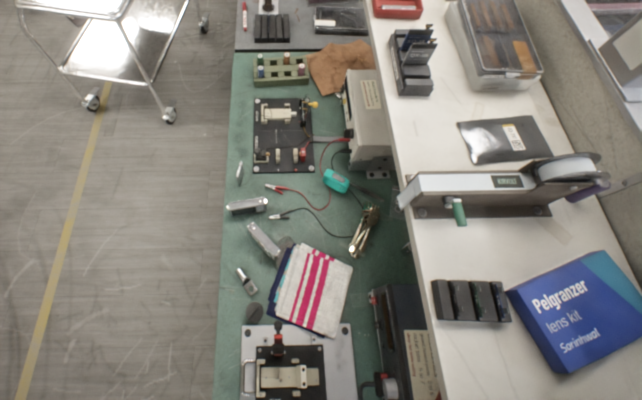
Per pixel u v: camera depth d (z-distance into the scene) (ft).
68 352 4.599
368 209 2.943
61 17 7.662
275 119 3.372
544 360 1.408
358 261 2.773
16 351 4.599
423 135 1.919
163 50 5.594
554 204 1.731
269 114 3.366
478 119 1.959
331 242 2.844
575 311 1.410
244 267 2.742
